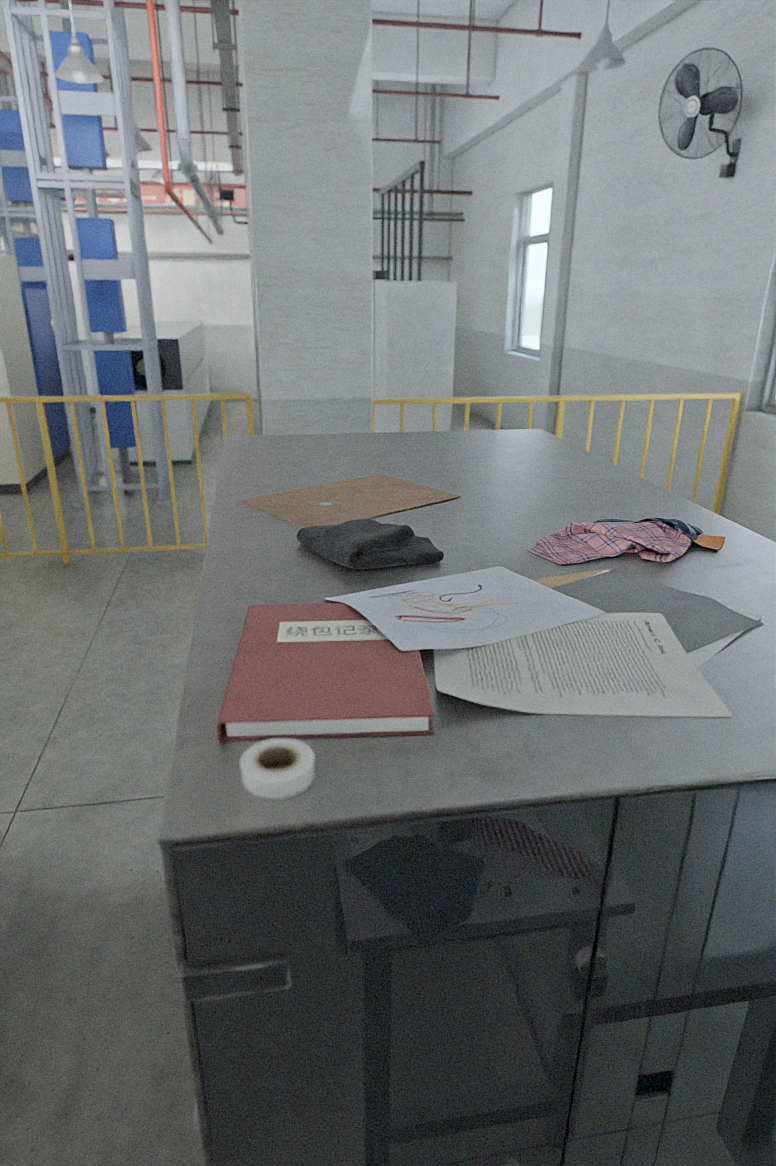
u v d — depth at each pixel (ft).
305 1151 3.275
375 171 37.381
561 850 3.348
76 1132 5.411
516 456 5.838
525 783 1.971
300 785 1.917
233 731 2.151
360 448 6.085
